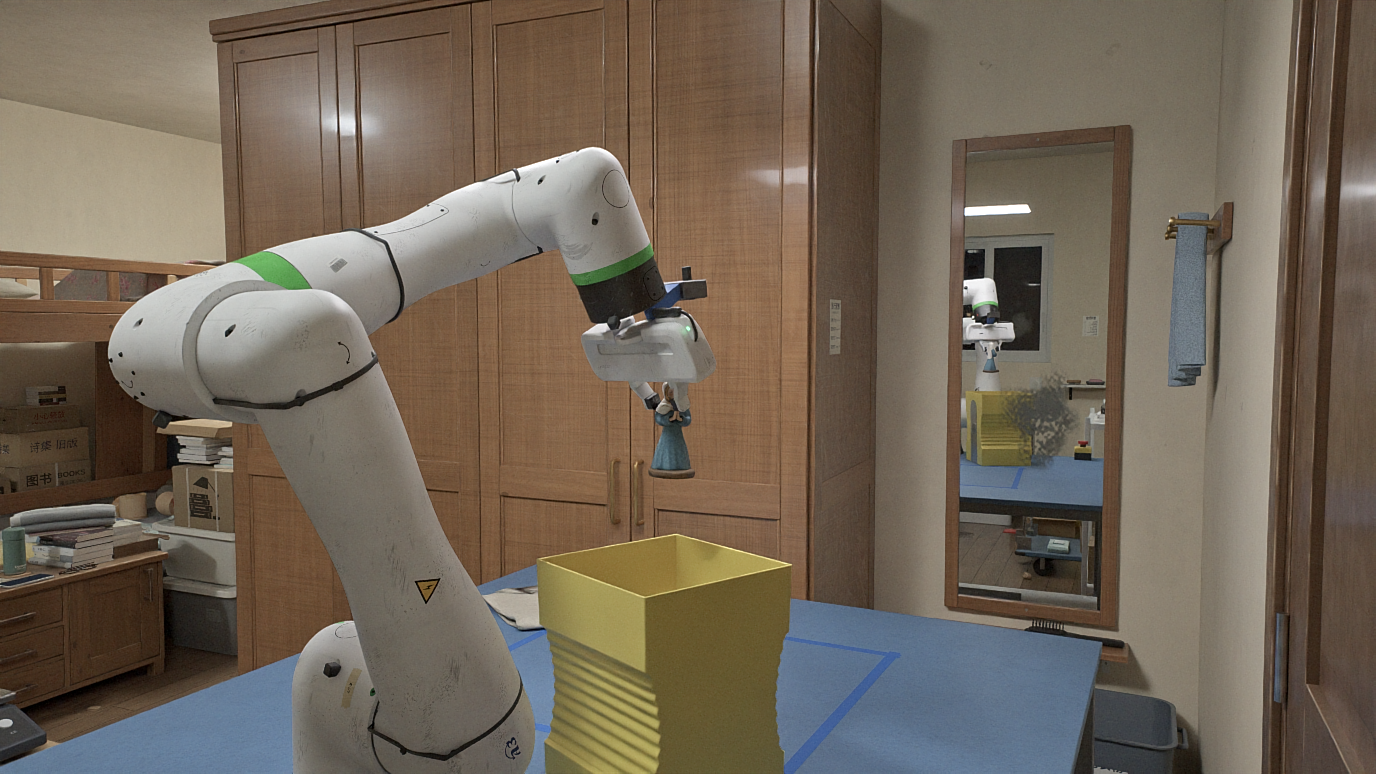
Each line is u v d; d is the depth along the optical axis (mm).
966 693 1537
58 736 3414
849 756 1311
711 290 2237
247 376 753
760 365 2198
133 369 843
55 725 3507
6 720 1482
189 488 4277
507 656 920
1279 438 1104
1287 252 1090
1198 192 2338
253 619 2918
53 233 5613
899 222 2636
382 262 1004
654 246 2287
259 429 2869
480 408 2523
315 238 987
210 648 4244
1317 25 1045
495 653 896
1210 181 2327
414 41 2547
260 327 742
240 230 2844
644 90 2269
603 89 2317
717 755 1086
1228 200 1967
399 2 2533
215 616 4193
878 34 2585
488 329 2497
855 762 1294
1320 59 1017
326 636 1047
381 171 2620
